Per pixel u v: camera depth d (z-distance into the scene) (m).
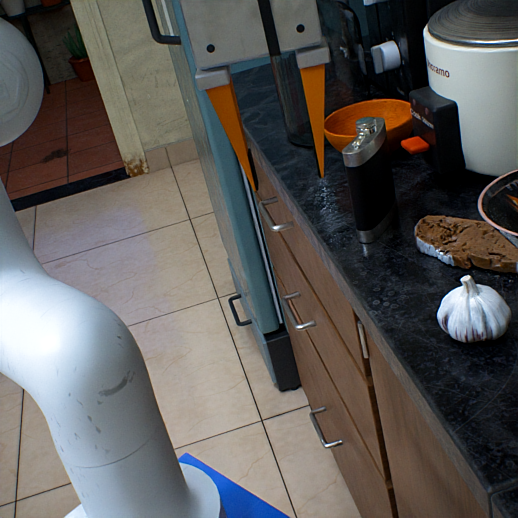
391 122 1.059
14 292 0.569
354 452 1.308
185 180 3.313
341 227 0.895
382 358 0.863
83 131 4.197
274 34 0.579
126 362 0.535
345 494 1.661
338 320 1.069
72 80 5.188
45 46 5.112
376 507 1.251
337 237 0.877
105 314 0.538
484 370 0.637
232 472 1.789
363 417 1.109
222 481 0.758
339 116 1.065
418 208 0.893
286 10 0.574
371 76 1.256
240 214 1.735
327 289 1.080
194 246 2.781
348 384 1.152
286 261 1.426
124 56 3.237
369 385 1.009
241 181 1.703
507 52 0.790
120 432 0.547
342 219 0.911
